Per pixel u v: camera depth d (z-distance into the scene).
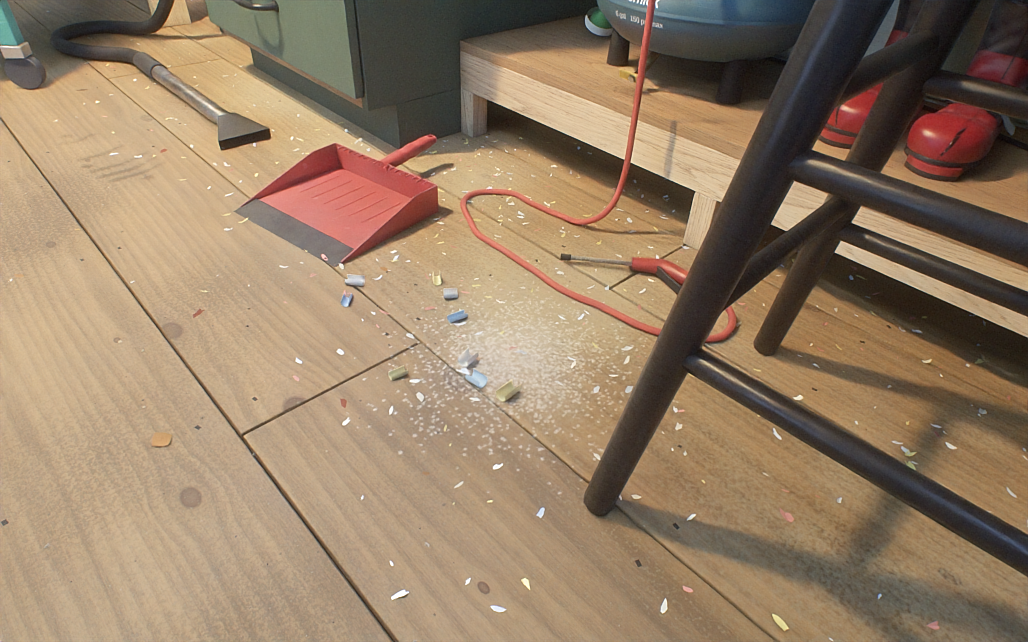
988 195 0.763
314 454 0.639
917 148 0.797
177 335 0.771
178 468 0.619
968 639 0.520
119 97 1.363
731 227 0.402
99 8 1.913
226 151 1.180
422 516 0.588
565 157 1.221
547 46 1.176
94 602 0.513
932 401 0.737
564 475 0.631
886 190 0.341
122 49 1.514
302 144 1.219
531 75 1.084
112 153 1.147
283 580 0.534
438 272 0.901
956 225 0.322
